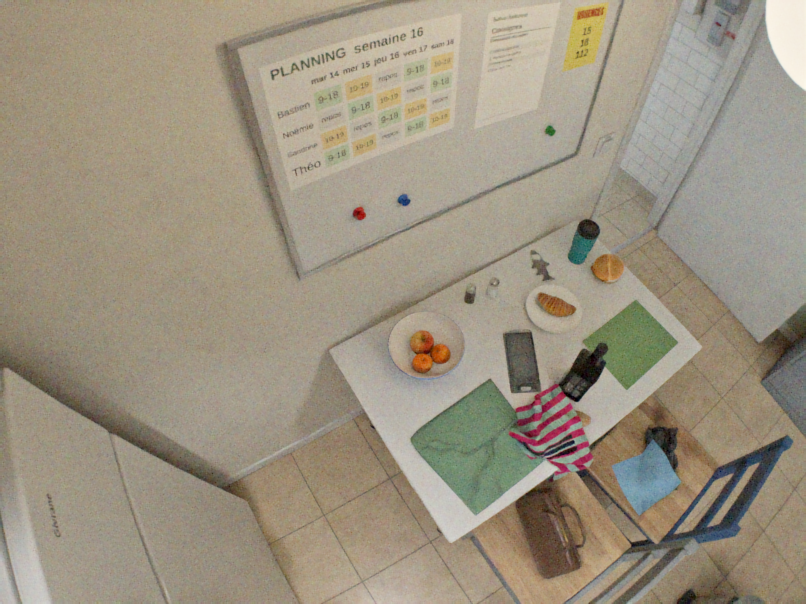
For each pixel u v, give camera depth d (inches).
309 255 41.69
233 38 23.41
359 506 71.99
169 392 45.67
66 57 18.41
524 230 62.65
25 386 25.65
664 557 39.60
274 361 52.85
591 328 57.54
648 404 62.17
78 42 18.26
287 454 76.95
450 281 61.98
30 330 29.22
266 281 41.73
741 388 81.21
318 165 34.23
